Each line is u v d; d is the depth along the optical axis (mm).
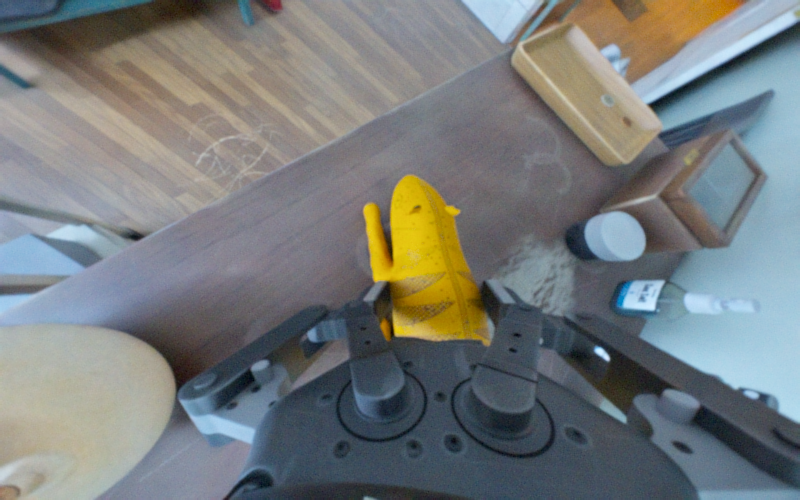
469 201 239
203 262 163
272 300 172
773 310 240
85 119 843
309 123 1092
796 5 606
